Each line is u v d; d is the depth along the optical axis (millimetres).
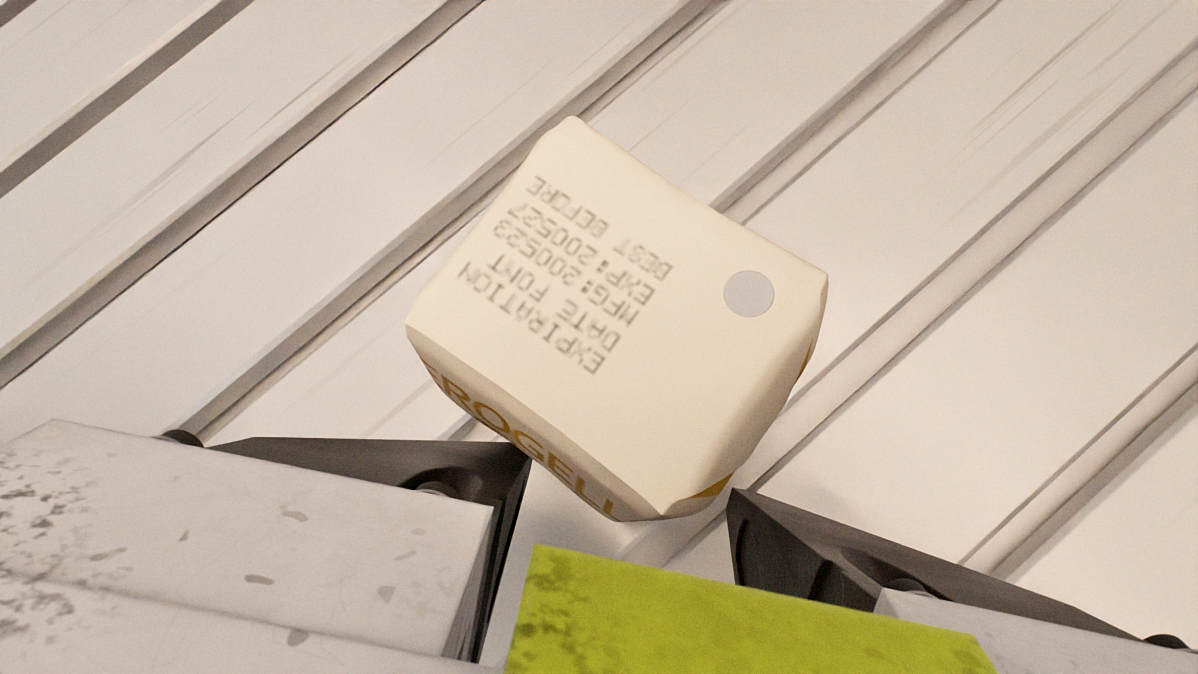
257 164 215
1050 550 164
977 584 87
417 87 209
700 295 82
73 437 65
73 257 209
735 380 79
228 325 199
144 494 60
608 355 81
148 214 210
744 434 82
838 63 196
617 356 81
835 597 80
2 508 55
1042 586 162
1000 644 63
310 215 204
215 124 214
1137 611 159
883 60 197
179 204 209
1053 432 169
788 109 195
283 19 220
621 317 82
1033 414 170
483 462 102
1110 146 195
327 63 215
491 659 171
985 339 176
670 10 206
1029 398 171
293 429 190
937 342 177
